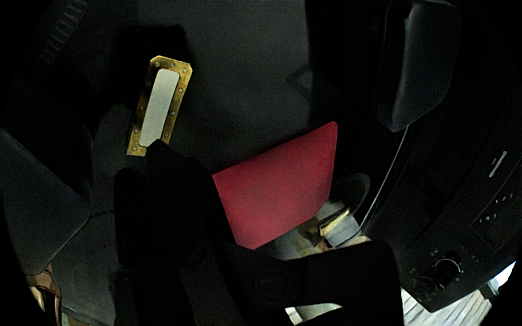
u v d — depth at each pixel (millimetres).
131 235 66
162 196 66
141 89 107
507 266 173
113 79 98
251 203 192
